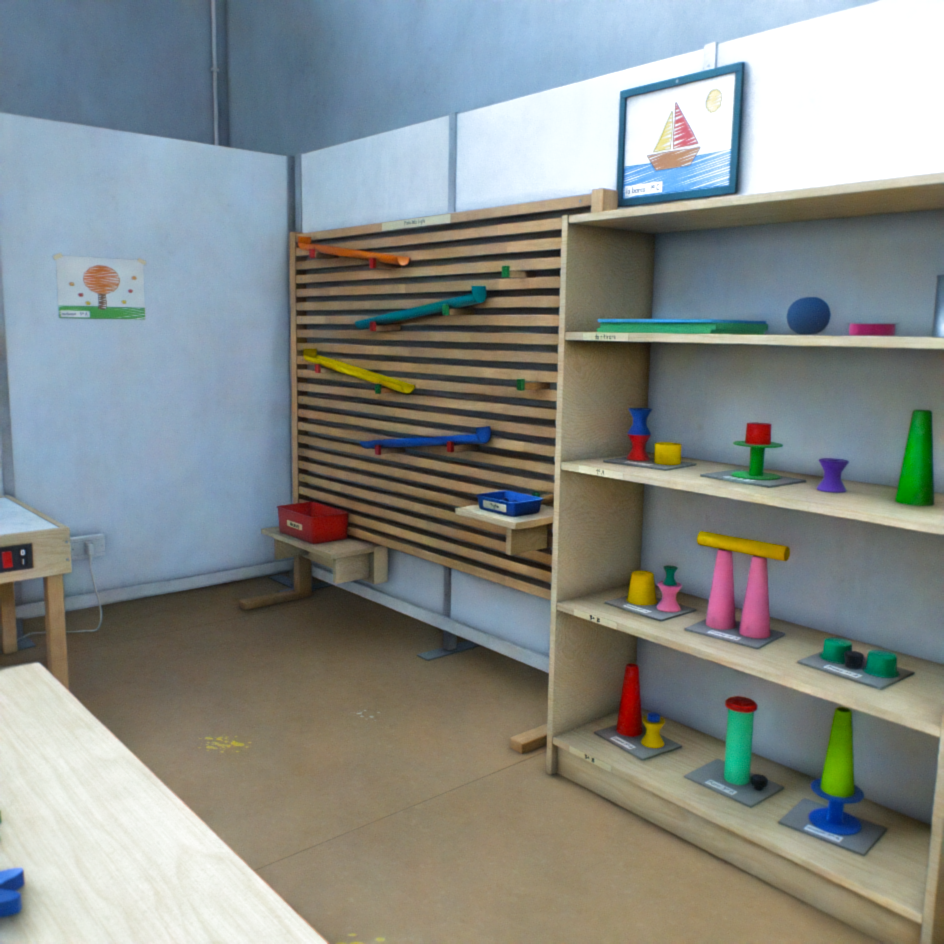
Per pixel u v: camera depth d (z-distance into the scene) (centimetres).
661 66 222.3
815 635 195.6
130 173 317.9
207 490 351.2
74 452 317.1
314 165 345.2
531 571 260.5
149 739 239.0
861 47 185.0
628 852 190.4
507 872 182.7
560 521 214.0
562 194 250.5
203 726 247.2
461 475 287.8
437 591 309.0
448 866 184.4
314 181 346.2
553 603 217.1
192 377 341.7
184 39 447.3
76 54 416.3
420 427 294.7
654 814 201.3
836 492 175.4
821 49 191.4
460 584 299.2
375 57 367.2
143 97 438.0
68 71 415.0
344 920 167.1
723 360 212.0
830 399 192.9
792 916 170.2
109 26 424.1
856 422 189.0
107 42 424.3
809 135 195.0
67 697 127.6
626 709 221.2
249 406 358.4
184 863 88.6
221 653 302.7
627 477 196.8
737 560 213.7
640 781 201.3
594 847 192.0
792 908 172.6
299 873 181.3
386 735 243.5
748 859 183.5
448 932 164.2
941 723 152.0
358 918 167.7
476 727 249.2
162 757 229.1
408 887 177.3
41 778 104.7
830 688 166.3
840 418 191.5
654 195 225.0
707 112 212.3
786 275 198.1
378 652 305.9
